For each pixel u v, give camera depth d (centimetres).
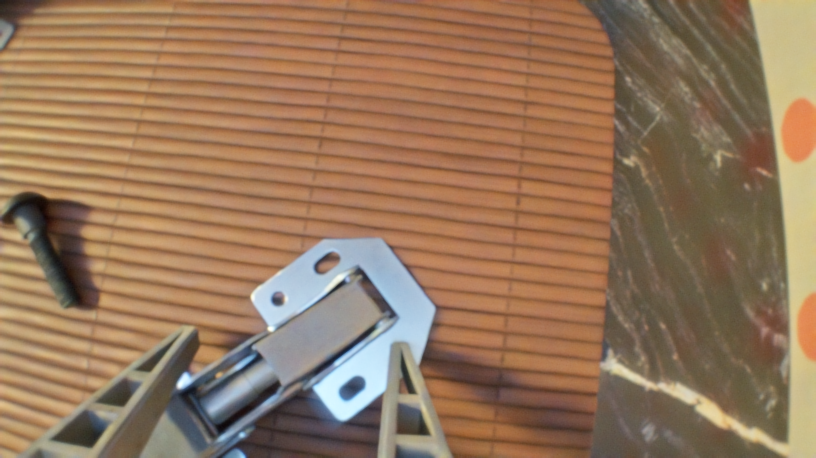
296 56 19.5
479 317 17.6
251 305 17.7
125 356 17.4
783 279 18.2
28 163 18.8
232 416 17.0
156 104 19.2
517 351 17.4
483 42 19.6
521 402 17.1
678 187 18.9
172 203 18.4
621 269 18.3
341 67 19.4
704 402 17.4
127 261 18.0
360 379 17.2
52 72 19.6
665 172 19.0
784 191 18.7
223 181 18.6
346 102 19.2
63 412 17.0
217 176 18.6
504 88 19.3
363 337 17.5
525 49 19.6
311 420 17.0
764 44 19.9
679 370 17.6
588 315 17.6
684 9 20.5
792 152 18.2
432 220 18.3
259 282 17.9
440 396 17.1
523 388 17.2
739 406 17.3
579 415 17.0
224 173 18.7
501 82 19.3
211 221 18.3
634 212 18.7
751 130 19.4
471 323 17.6
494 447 16.8
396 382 14.4
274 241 18.2
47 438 10.8
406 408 13.7
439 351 17.4
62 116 19.2
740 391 17.4
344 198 18.4
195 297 17.8
